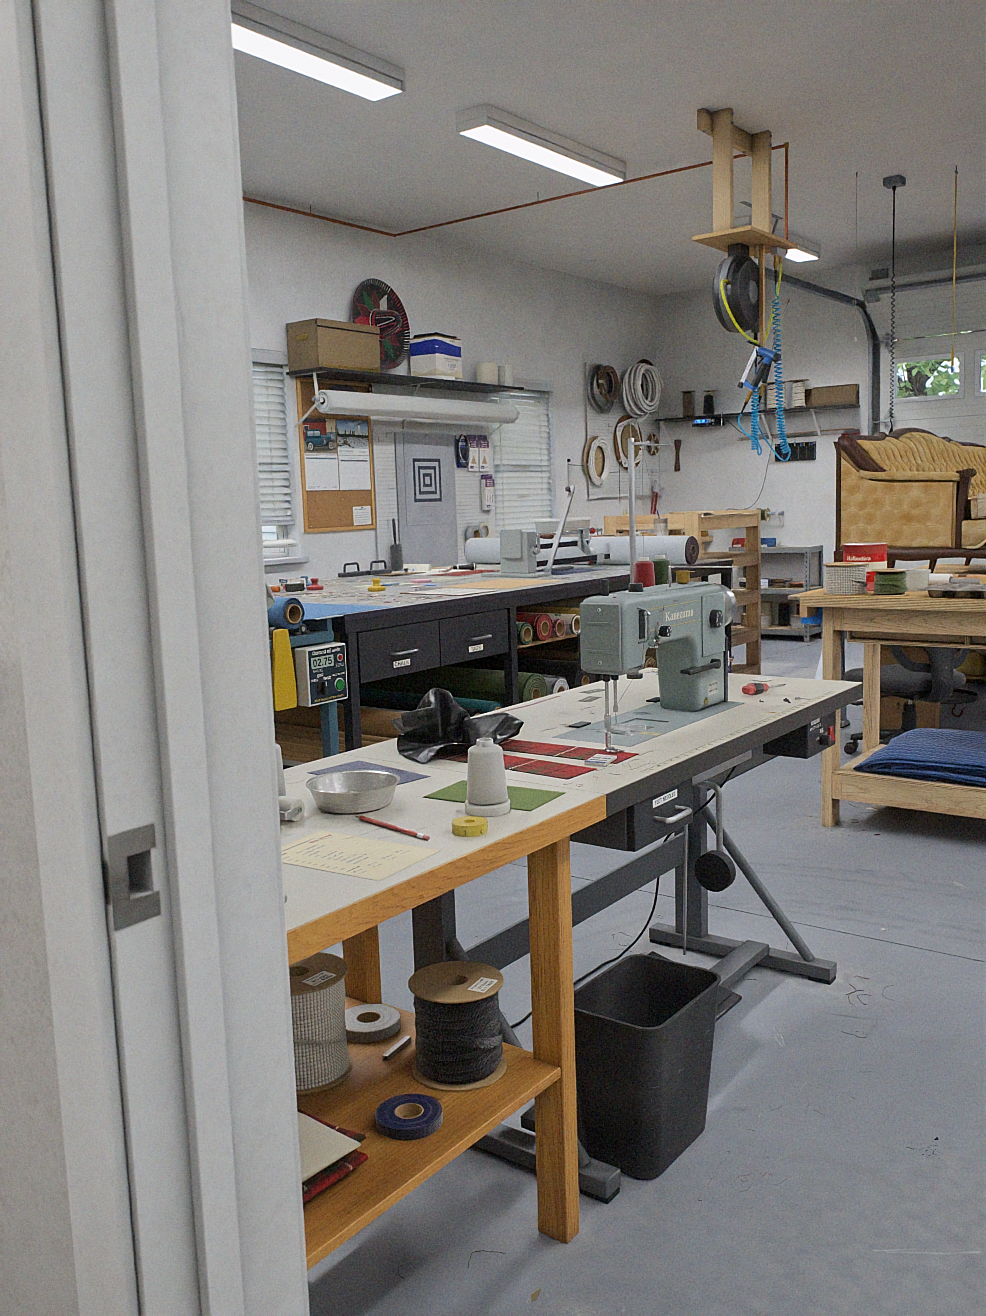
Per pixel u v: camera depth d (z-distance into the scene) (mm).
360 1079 1808
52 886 798
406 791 1867
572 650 5629
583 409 9163
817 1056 2467
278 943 903
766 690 2679
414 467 7492
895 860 3745
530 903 1828
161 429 774
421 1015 1785
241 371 842
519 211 6923
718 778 4881
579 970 2960
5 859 860
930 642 3887
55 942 806
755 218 5626
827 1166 2064
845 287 8978
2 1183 930
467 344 7926
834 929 3176
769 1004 2725
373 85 4521
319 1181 1504
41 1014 856
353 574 5538
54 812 784
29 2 701
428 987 1791
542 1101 1865
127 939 789
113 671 768
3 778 846
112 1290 819
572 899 2561
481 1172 2083
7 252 733
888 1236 1865
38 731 784
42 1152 882
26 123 704
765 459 9564
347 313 6971
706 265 8756
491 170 6046
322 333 6433
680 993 2232
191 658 805
